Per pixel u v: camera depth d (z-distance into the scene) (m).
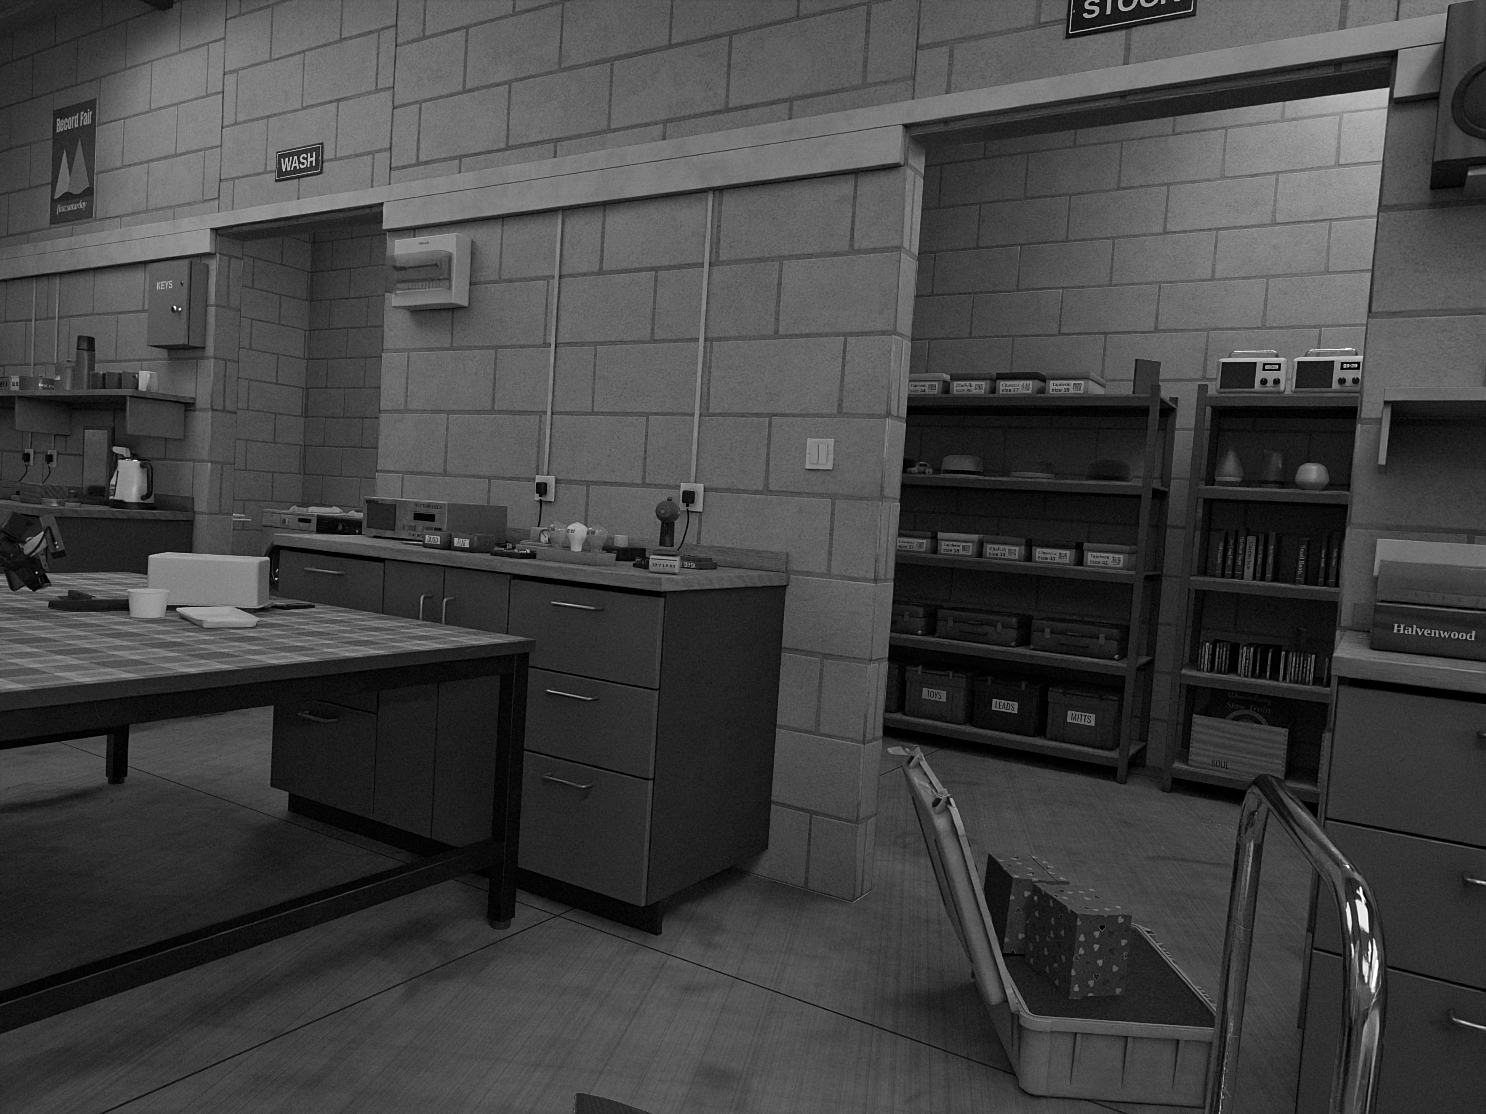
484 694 2.784
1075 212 4.991
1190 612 4.740
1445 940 1.623
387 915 2.589
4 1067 1.830
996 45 2.638
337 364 7.920
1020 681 4.776
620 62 3.278
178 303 4.438
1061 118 2.585
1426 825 1.634
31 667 1.776
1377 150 4.333
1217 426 4.636
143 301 4.757
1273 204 4.543
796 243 2.951
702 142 3.079
